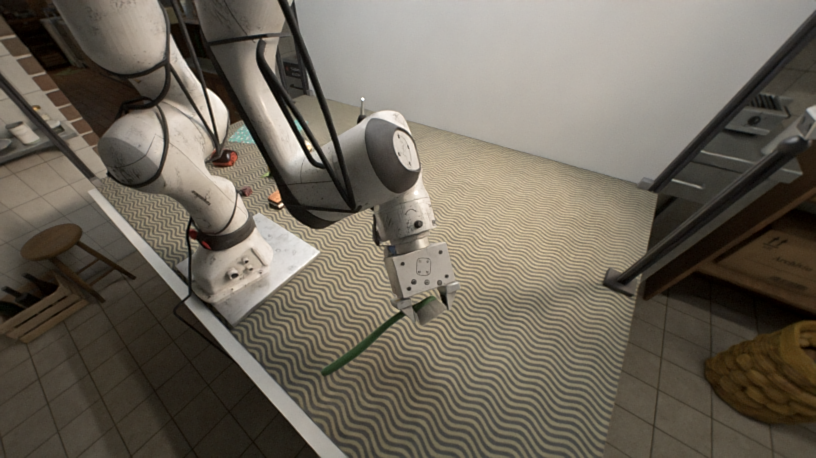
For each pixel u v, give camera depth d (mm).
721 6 590
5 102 1262
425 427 459
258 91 279
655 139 788
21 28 5545
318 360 542
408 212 359
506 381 501
